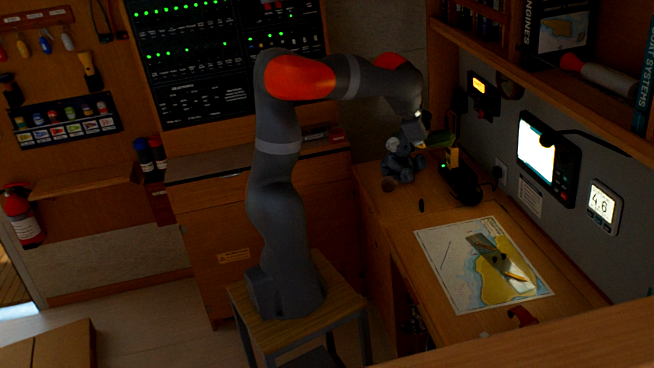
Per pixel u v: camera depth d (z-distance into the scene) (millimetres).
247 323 1711
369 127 2808
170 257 2957
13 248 2741
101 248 2846
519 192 1856
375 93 1556
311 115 2407
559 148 1516
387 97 1645
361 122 2785
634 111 1091
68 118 2437
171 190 2208
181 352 2553
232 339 2585
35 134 2421
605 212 1368
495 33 1749
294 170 2274
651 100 1045
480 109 1999
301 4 2164
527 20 1425
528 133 1674
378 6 2510
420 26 2597
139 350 2599
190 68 2201
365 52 2606
